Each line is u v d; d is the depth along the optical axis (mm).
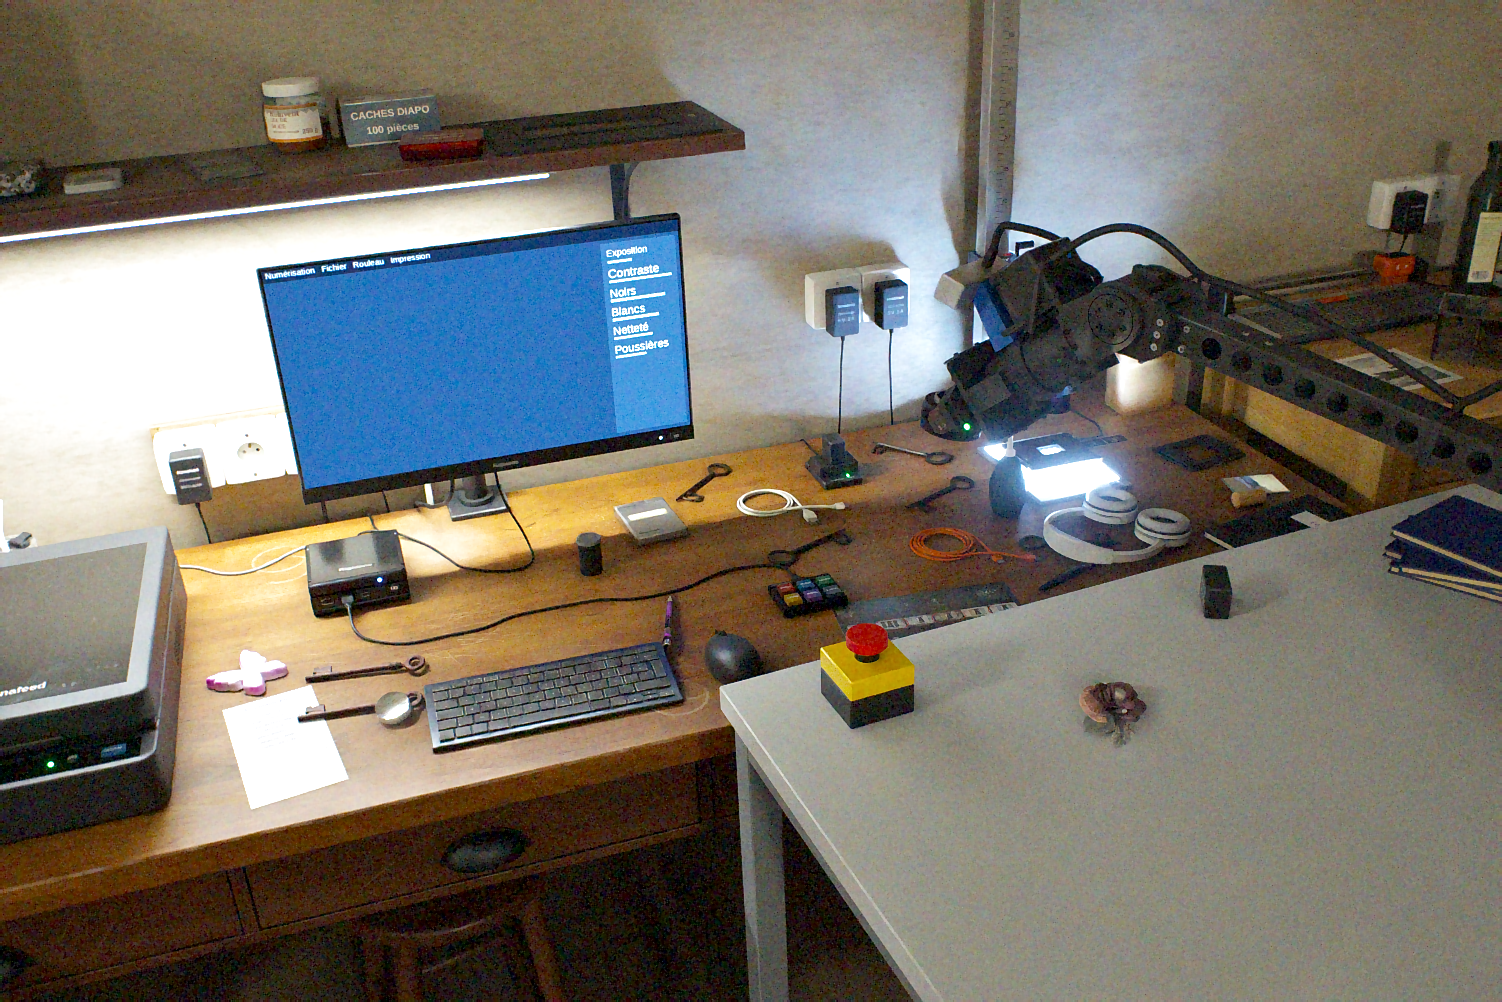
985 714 1298
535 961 1830
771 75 2016
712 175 2052
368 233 1928
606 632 1742
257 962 2253
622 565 1898
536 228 2002
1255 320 2289
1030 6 2099
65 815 1417
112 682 1467
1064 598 1482
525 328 1788
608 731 1552
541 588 1850
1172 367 2278
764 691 1348
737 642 1641
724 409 2225
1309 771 1202
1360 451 2086
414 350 1753
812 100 2053
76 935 1446
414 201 1930
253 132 1824
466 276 1734
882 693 1282
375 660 1705
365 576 1802
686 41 1956
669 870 2415
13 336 1835
